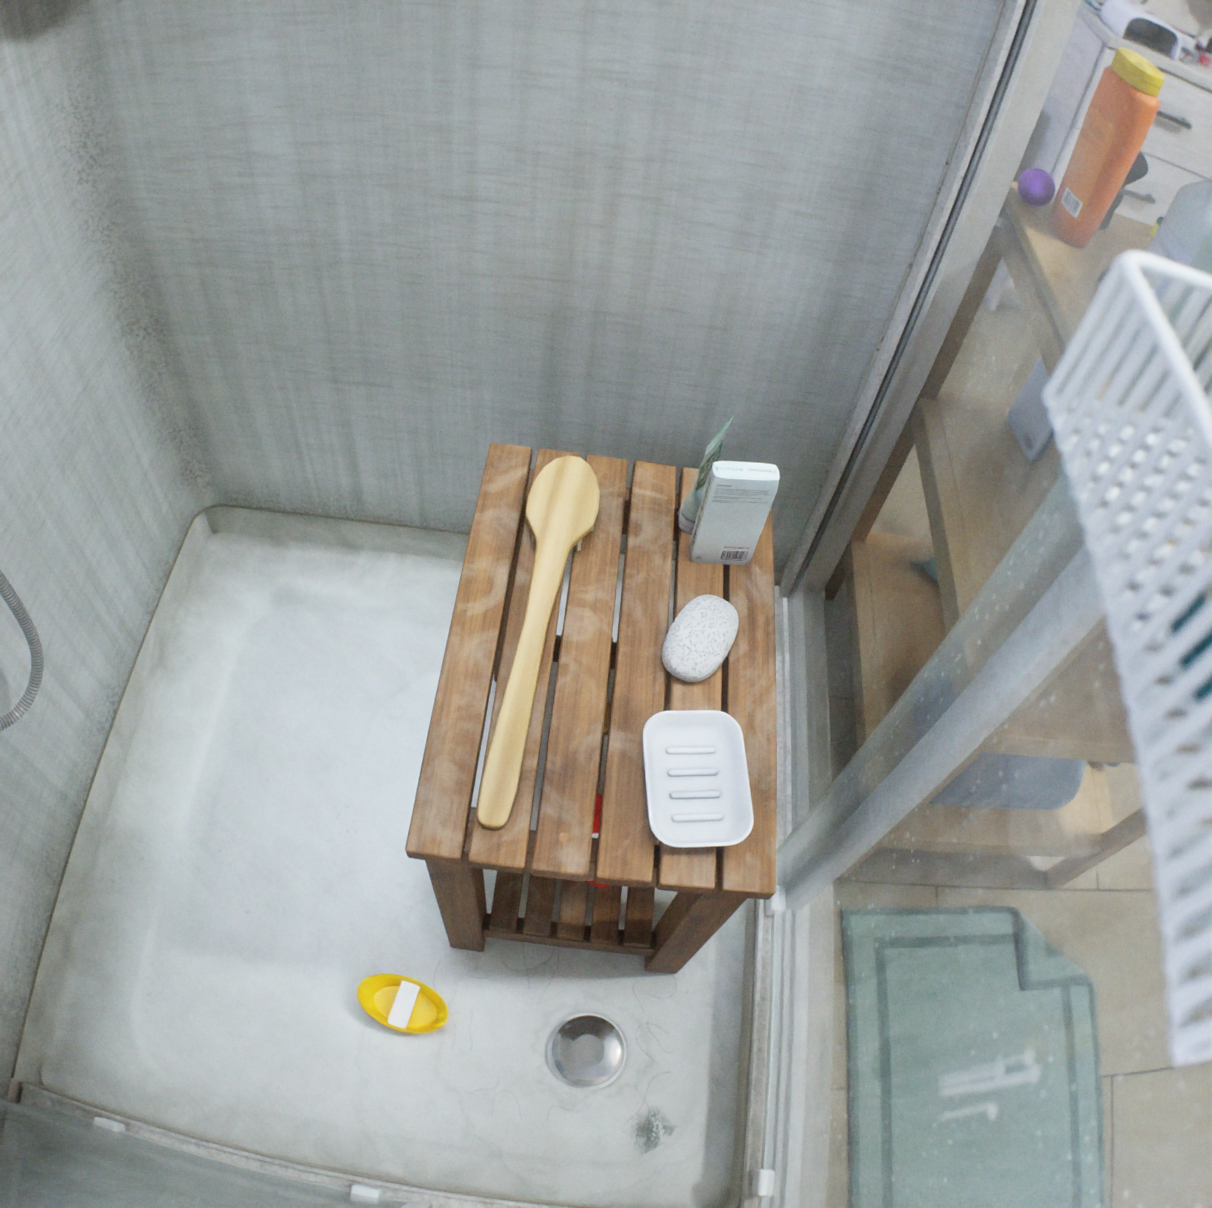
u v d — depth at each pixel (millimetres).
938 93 701
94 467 994
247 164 836
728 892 722
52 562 926
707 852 734
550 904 1024
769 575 898
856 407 1037
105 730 1095
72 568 973
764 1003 1013
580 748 779
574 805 749
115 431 1032
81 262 876
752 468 799
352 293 976
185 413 1162
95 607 1041
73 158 798
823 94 724
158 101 769
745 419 1083
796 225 848
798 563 1260
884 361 942
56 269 830
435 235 903
